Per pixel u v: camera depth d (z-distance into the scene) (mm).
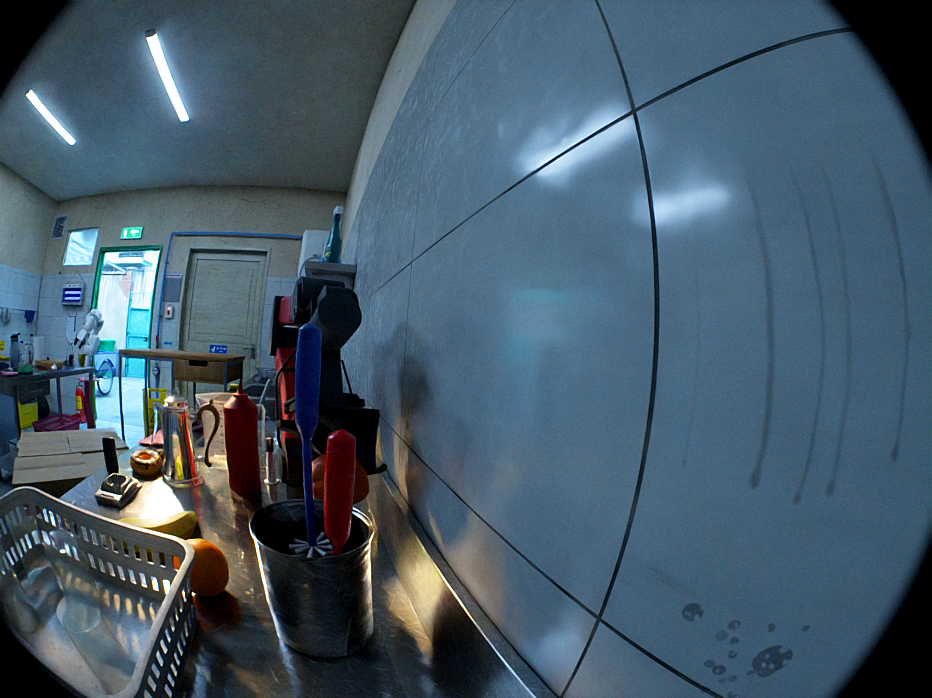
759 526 69
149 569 234
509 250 242
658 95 108
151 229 2790
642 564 113
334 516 247
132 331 5875
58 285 2186
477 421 274
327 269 1256
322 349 436
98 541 208
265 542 301
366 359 853
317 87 1776
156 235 2827
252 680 179
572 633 139
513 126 237
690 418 106
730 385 91
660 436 119
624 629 109
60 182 1635
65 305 2274
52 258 2083
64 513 189
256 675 189
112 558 213
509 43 239
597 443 153
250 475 631
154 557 242
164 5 540
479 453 267
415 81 649
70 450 896
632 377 137
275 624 259
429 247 422
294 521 343
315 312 406
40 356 1248
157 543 248
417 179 513
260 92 1703
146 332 6041
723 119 80
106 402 3417
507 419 233
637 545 119
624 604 115
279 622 249
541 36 190
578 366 171
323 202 3569
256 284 3436
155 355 1894
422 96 556
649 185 124
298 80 1662
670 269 118
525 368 217
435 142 438
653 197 123
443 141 404
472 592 254
